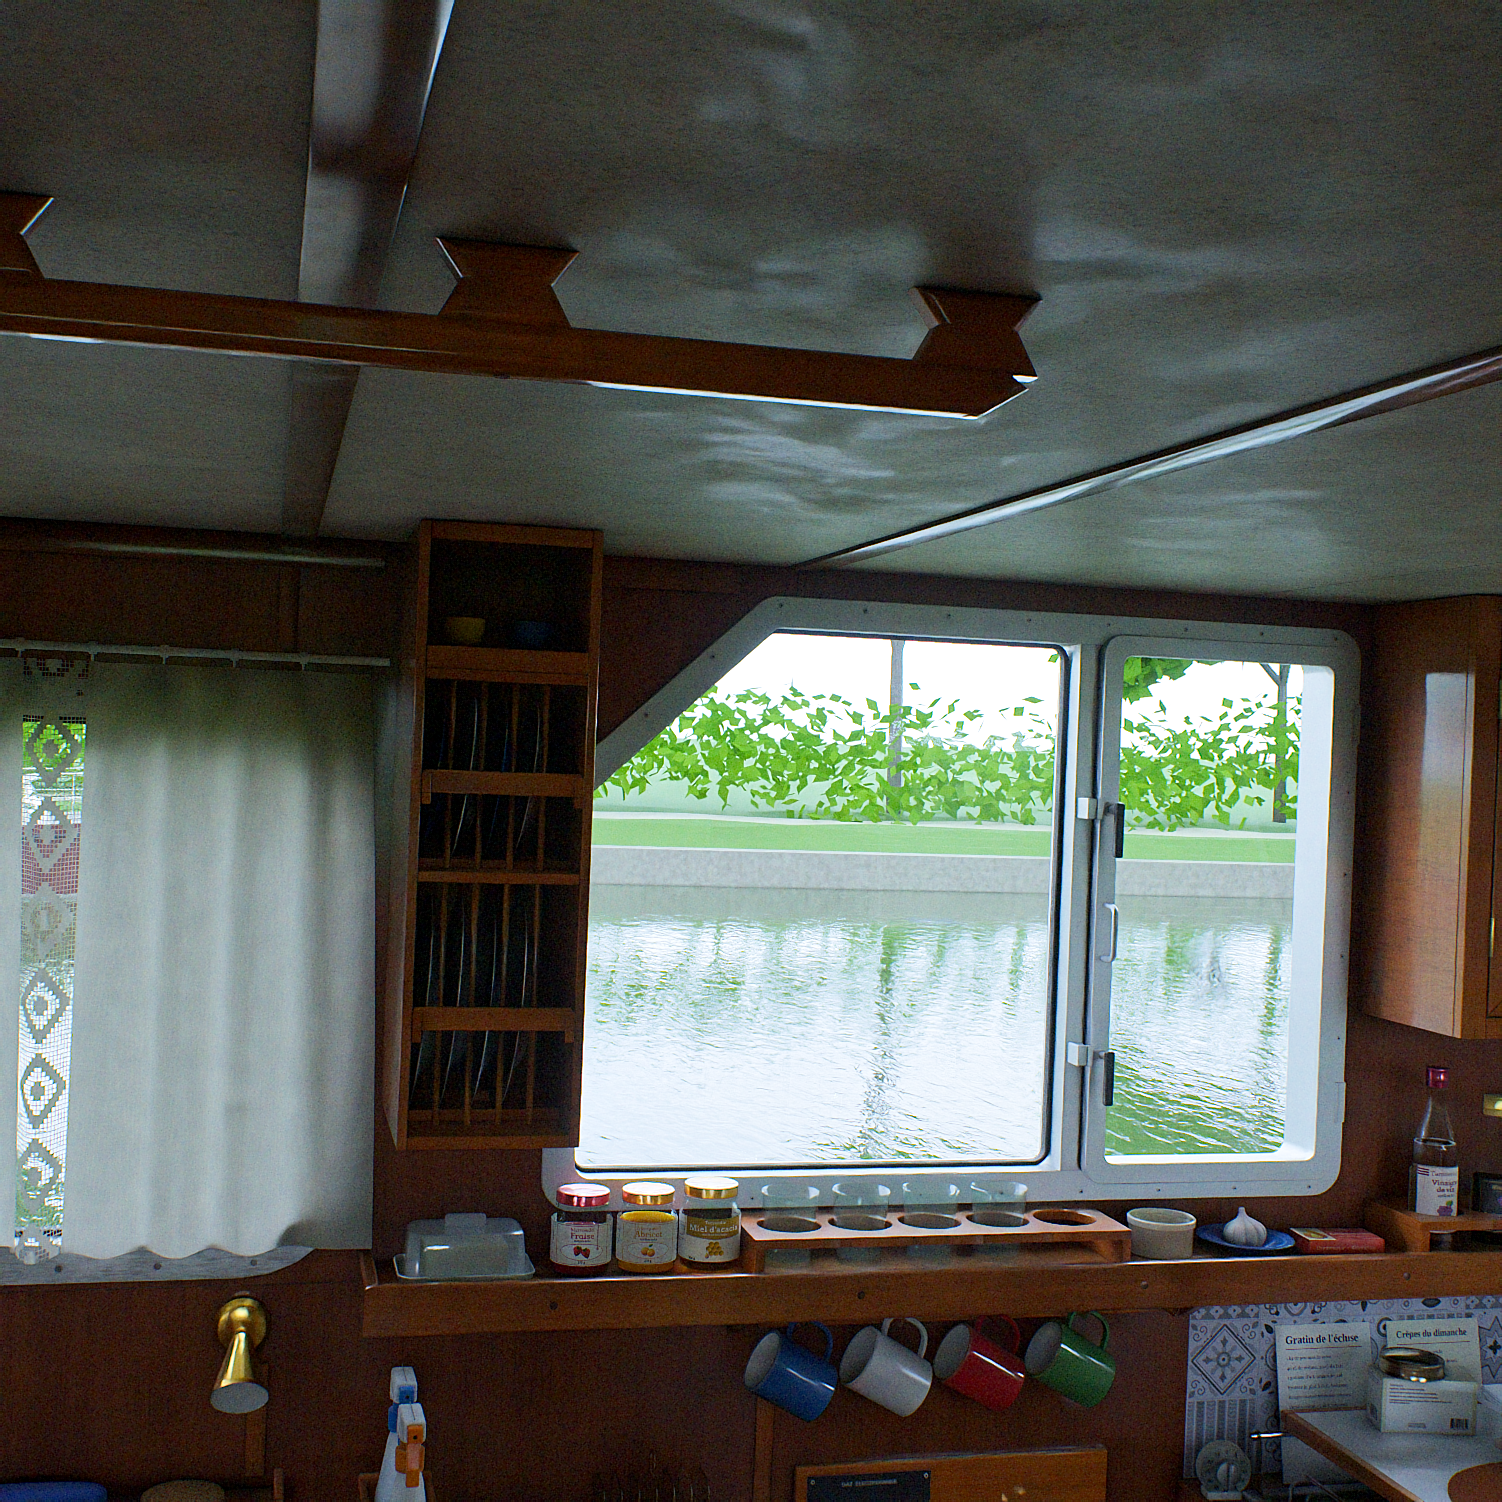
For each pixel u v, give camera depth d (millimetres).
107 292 858
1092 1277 2405
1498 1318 2736
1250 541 1981
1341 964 2661
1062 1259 2471
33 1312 2244
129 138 766
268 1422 2312
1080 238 857
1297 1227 2655
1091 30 613
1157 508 1754
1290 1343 2648
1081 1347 2484
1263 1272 2465
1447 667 2499
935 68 652
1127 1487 2595
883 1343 2421
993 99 681
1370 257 870
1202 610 2607
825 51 640
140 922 2237
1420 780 2548
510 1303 2223
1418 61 628
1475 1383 2518
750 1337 2461
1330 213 803
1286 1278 2473
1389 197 778
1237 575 2339
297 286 1010
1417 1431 2518
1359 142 711
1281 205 795
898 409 958
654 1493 2432
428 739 2345
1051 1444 2567
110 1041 2215
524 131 737
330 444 1524
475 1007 2084
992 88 669
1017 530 1966
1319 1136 2635
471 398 1325
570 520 2036
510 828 2137
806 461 1553
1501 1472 2381
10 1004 2219
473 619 2141
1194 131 706
